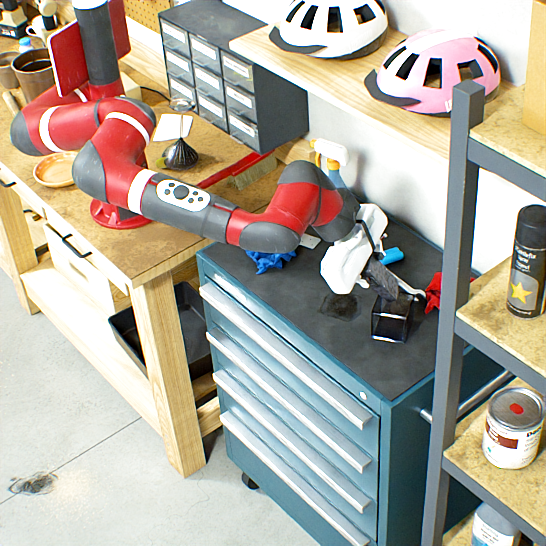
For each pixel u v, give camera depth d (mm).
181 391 2776
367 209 1996
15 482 3031
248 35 2116
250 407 2472
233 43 2093
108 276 2629
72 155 2750
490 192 2111
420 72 1751
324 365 2100
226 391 2547
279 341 2208
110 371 3103
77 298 3361
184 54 2565
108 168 1896
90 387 3325
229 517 2886
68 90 2253
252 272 2290
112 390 3308
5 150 2836
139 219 2514
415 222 2390
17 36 3377
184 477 3000
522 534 2145
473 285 1665
